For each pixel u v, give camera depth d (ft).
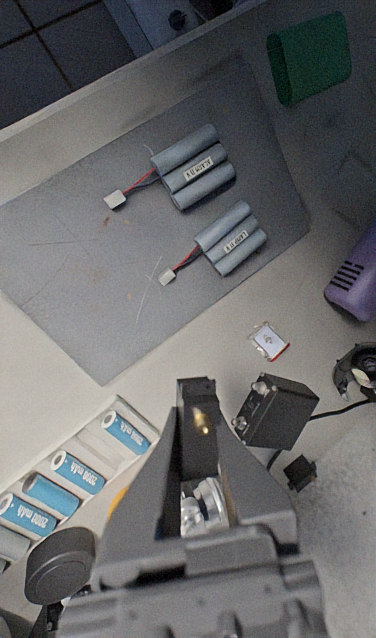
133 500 0.416
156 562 0.344
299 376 1.546
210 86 0.976
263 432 1.355
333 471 1.767
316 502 1.691
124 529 0.378
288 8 1.019
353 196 1.363
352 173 1.324
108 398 1.135
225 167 1.012
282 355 1.455
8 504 1.031
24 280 0.912
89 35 2.870
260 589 0.316
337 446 1.857
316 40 1.006
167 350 1.190
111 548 0.357
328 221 1.343
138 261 1.036
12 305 0.926
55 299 0.962
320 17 1.010
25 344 0.972
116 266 1.011
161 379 1.215
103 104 0.879
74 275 0.965
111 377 1.113
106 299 1.028
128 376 1.152
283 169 1.168
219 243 1.091
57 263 0.936
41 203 0.875
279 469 1.690
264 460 1.616
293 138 1.160
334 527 1.579
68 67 2.872
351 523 1.563
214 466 0.549
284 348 1.254
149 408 1.230
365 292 1.253
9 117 2.797
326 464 1.809
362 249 1.317
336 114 1.209
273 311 1.357
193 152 0.954
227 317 1.263
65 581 1.167
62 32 2.785
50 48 2.781
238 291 1.250
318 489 1.732
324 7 1.069
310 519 1.646
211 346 1.271
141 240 1.021
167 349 1.189
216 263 1.119
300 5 1.033
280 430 1.399
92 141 0.893
